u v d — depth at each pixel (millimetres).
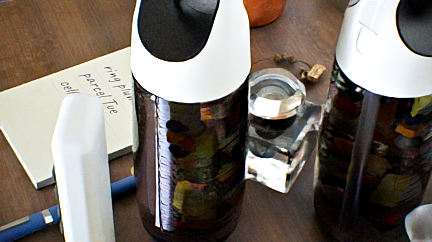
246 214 682
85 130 522
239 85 549
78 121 526
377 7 518
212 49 518
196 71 524
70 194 543
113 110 745
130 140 722
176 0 530
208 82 531
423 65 531
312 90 778
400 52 525
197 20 530
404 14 522
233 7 513
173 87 533
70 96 542
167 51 523
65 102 539
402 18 520
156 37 527
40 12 843
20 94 756
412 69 532
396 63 530
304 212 685
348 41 547
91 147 521
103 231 580
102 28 829
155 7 528
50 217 663
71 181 534
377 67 536
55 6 850
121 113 743
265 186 702
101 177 555
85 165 525
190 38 524
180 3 532
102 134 548
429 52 528
